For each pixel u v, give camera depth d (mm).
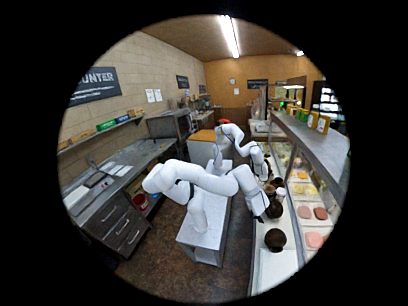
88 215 763
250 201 482
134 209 1264
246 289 808
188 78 3746
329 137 616
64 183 956
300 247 513
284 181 953
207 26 1893
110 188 1065
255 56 4187
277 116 1192
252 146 768
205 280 939
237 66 4671
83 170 1183
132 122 1909
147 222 1463
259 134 1746
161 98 2575
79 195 817
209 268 1043
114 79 1423
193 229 815
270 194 811
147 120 2169
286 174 911
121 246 1018
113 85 1432
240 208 1680
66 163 983
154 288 877
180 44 2656
